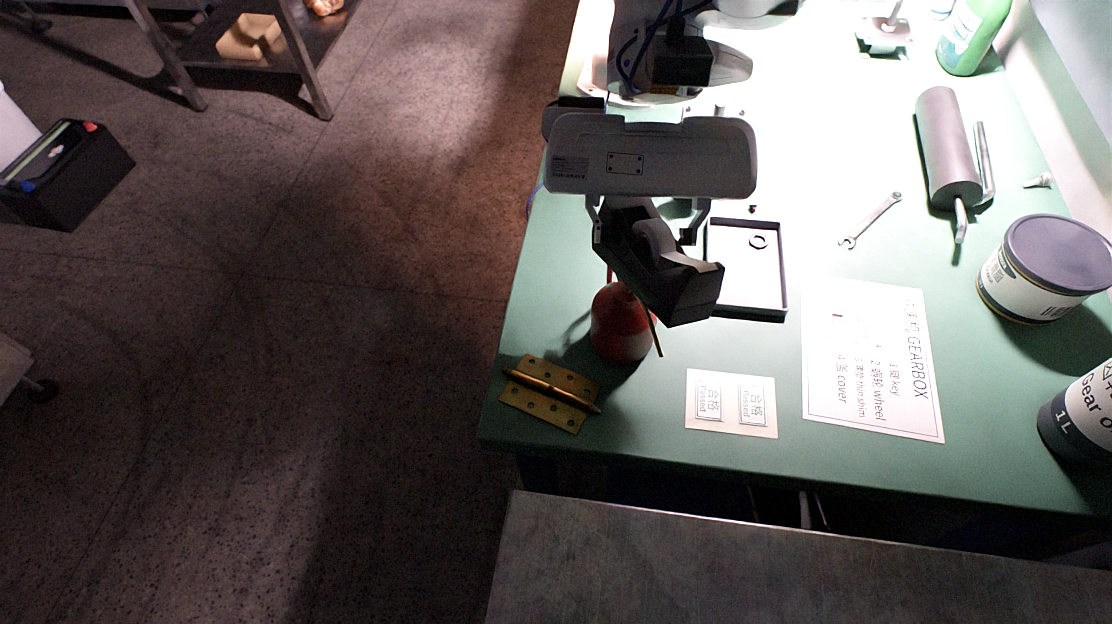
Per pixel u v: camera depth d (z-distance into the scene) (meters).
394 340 1.694
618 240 0.574
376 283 1.813
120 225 1.983
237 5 2.383
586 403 0.663
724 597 0.559
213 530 1.407
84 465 1.508
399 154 2.145
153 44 2.081
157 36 2.058
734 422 0.657
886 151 0.899
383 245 1.900
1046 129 0.917
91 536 1.407
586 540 0.592
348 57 2.501
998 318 0.725
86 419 1.581
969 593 0.554
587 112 0.556
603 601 0.560
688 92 0.568
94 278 1.856
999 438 0.639
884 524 1.307
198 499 1.450
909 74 1.005
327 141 2.197
